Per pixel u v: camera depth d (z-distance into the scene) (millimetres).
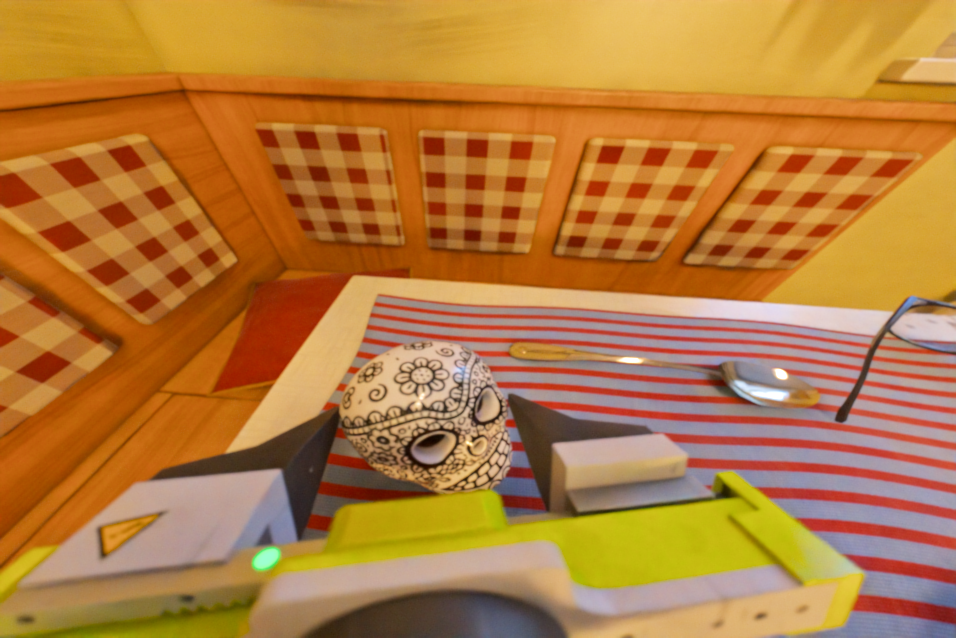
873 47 440
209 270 586
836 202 557
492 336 258
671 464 99
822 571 72
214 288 629
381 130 530
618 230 640
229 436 481
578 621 64
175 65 528
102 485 423
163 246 499
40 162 356
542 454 116
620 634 66
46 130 373
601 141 513
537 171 558
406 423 131
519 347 245
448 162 559
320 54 500
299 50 498
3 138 342
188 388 545
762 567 74
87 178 398
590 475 96
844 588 72
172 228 510
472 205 623
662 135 515
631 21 440
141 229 465
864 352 255
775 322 281
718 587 70
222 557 69
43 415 400
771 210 579
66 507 402
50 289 393
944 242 664
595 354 232
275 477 92
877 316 294
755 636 72
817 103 453
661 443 104
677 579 72
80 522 390
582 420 125
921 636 129
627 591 69
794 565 73
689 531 83
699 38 448
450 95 483
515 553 61
